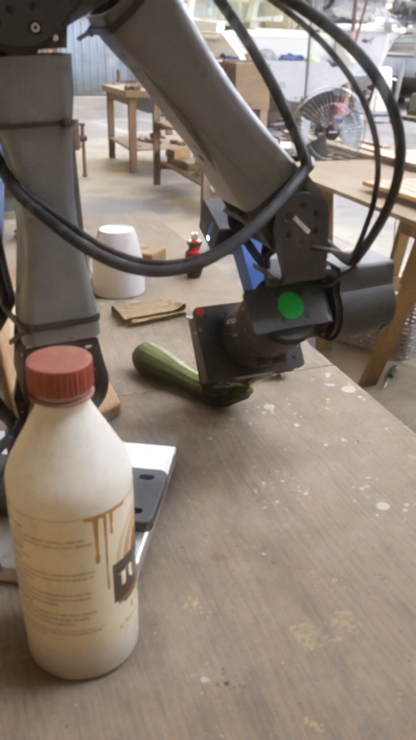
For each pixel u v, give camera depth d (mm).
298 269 533
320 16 392
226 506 594
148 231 1444
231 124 468
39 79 410
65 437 364
